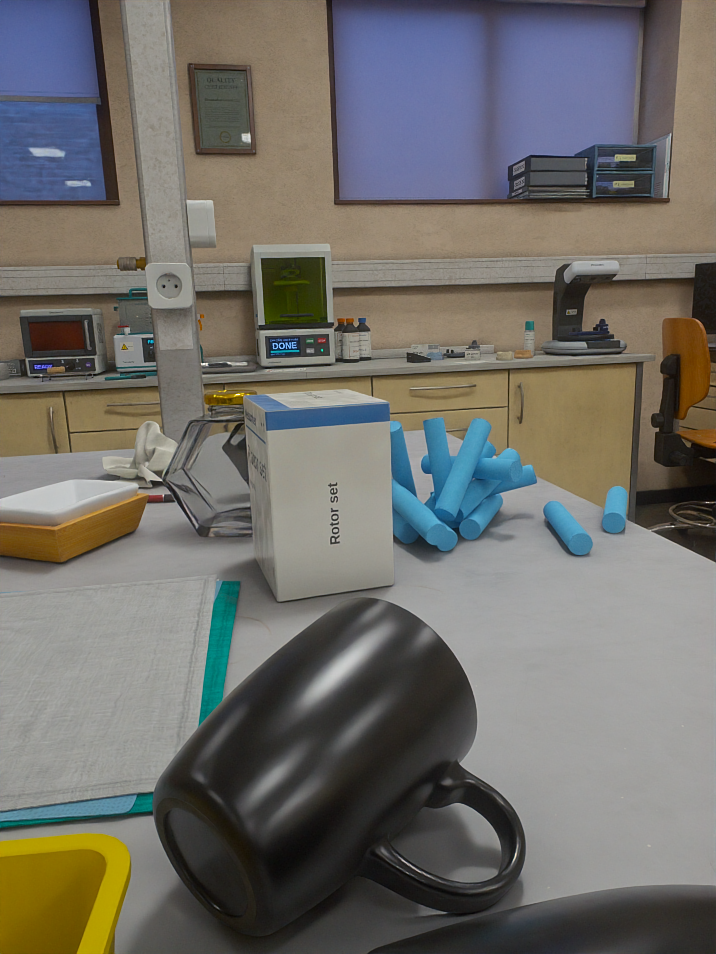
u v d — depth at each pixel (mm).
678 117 3265
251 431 546
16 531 599
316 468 491
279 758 219
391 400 2635
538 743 330
